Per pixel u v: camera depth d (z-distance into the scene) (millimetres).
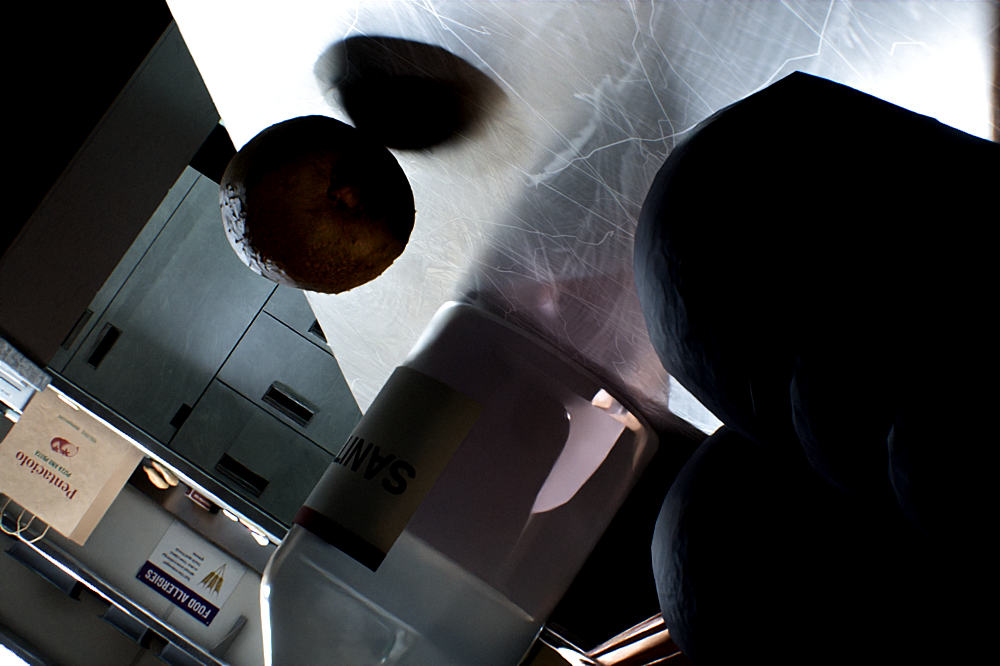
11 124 3914
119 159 4151
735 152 77
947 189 72
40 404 5970
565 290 551
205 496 6286
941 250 71
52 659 6315
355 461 635
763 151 77
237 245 524
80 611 6362
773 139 77
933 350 69
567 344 616
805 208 74
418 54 431
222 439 5718
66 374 5762
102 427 5947
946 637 83
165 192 4538
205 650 6163
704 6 313
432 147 497
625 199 436
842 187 74
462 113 453
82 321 5793
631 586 794
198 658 6023
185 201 5865
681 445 652
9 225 3883
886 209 72
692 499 93
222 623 6351
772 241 75
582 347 607
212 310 5796
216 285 5812
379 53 449
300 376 5754
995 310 68
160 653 6108
